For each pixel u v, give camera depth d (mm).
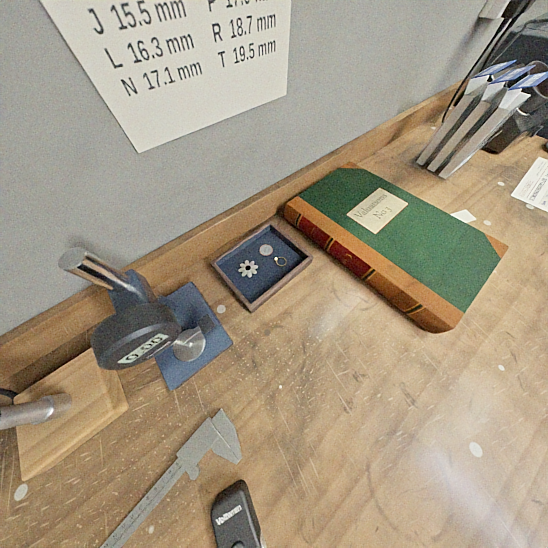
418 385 239
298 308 290
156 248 282
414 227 308
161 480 201
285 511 191
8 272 188
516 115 411
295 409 231
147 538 185
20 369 258
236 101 205
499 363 248
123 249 249
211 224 296
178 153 209
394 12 252
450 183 413
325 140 350
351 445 214
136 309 139
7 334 224
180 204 255
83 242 212
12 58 114
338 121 335
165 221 259
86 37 123
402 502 192
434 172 432
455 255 281
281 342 268
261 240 346
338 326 276
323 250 339
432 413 225
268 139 270
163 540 184
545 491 193
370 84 320
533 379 239
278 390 241
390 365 250
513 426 218
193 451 209
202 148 221
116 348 125
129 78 146
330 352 260
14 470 211
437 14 303
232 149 246
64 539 186
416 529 183
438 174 429
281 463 208
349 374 247
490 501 191
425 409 227
